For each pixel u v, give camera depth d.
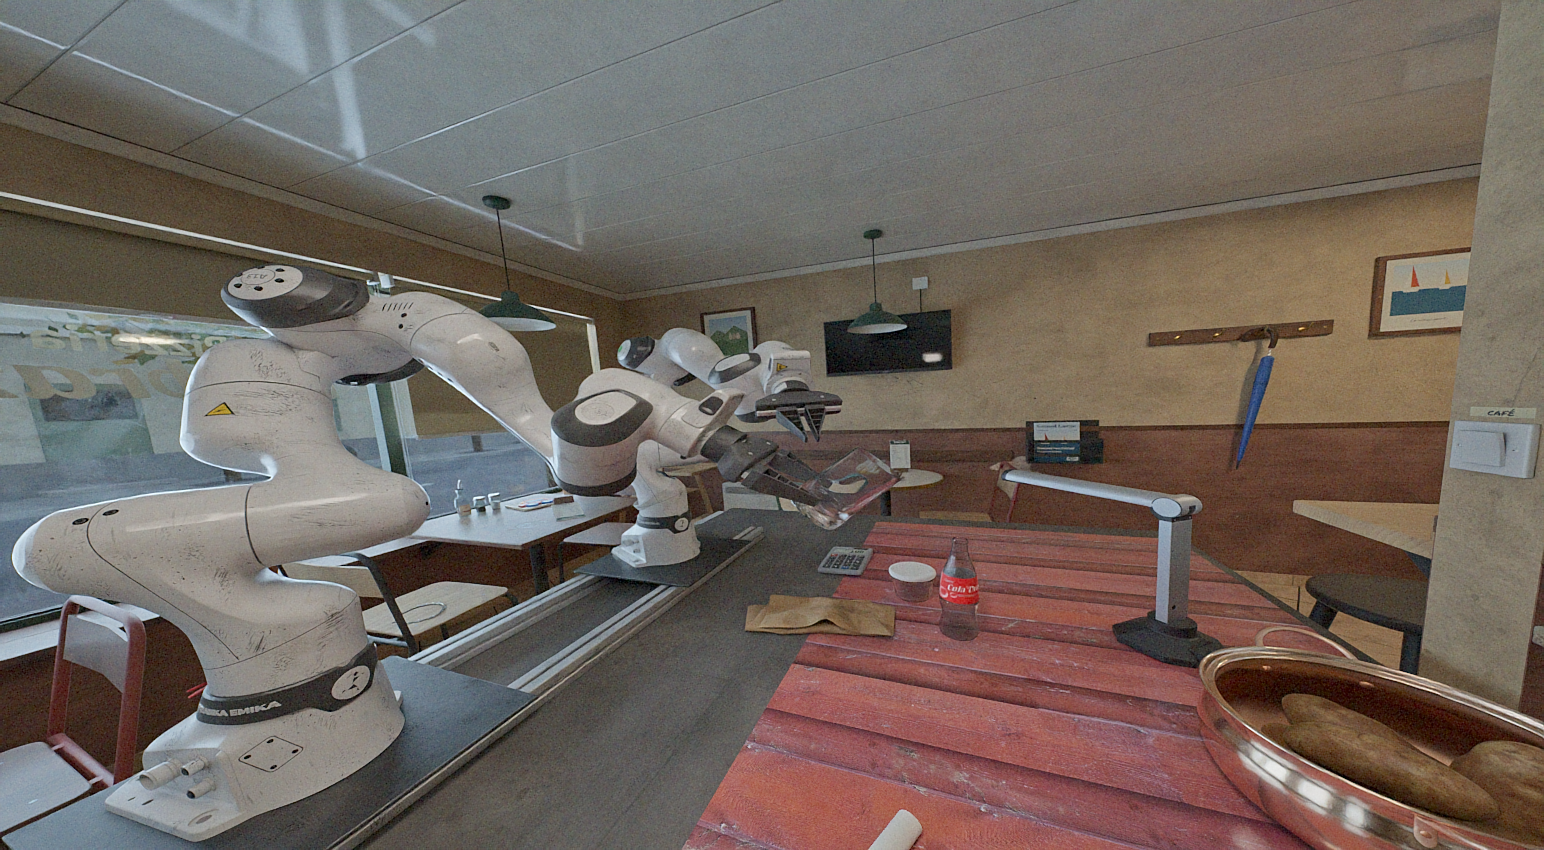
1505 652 0.555
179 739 0.414
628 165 1.508
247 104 1.145
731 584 0.953
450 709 0.533
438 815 0.432
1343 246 1.932
